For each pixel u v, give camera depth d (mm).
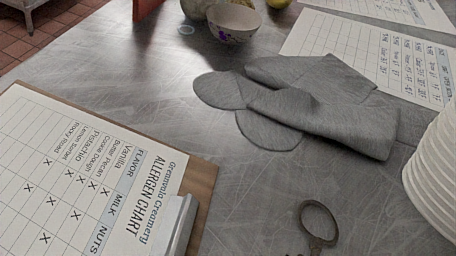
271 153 379
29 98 456
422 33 603
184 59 539
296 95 433
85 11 2490
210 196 331
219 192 338
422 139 330
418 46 565
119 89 477
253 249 292
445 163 293
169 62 532
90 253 286
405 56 540
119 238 297
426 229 306
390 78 492
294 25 630
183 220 294
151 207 321
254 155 377
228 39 551
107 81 492
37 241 295
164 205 323
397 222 311
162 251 283
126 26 634
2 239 297
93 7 2553
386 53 548
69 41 589
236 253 289
